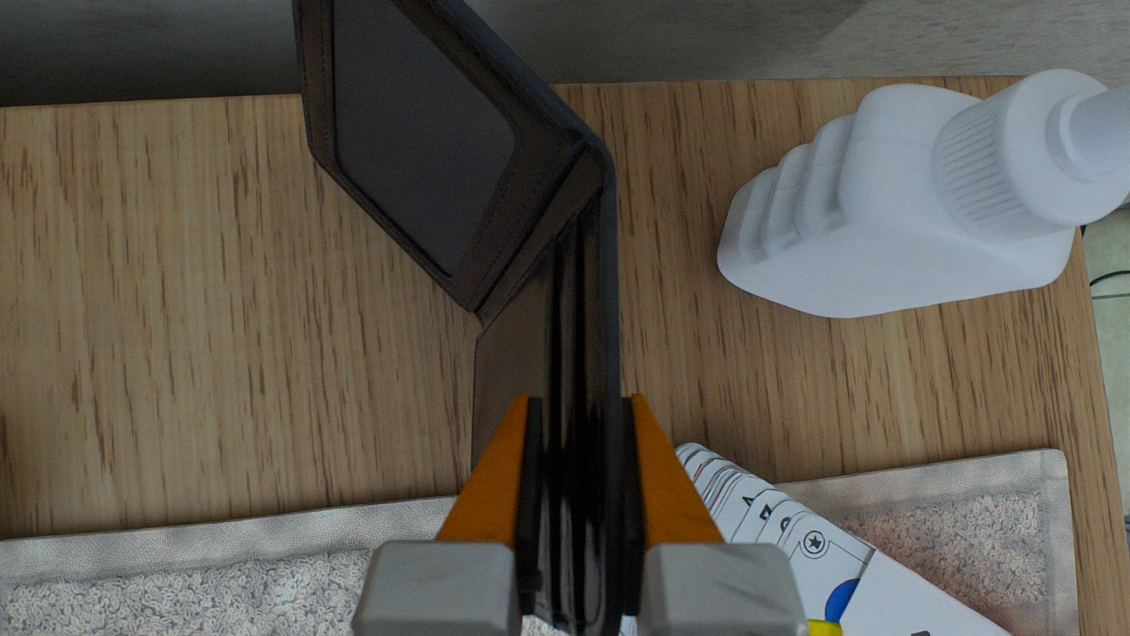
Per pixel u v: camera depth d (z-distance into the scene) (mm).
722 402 209
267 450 188
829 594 186
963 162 121
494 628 65
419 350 197
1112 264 1115
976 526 214
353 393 193
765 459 210
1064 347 230
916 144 129
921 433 218
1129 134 99
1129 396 1097
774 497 188
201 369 187
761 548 71
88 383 182
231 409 188
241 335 190
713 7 278
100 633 173
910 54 342
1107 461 228
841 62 344
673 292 210
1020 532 216
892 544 209
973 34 325
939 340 222
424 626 65
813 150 154
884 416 217
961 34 324
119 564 176
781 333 214
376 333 195
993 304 227
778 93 222
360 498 190
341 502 190
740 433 209
